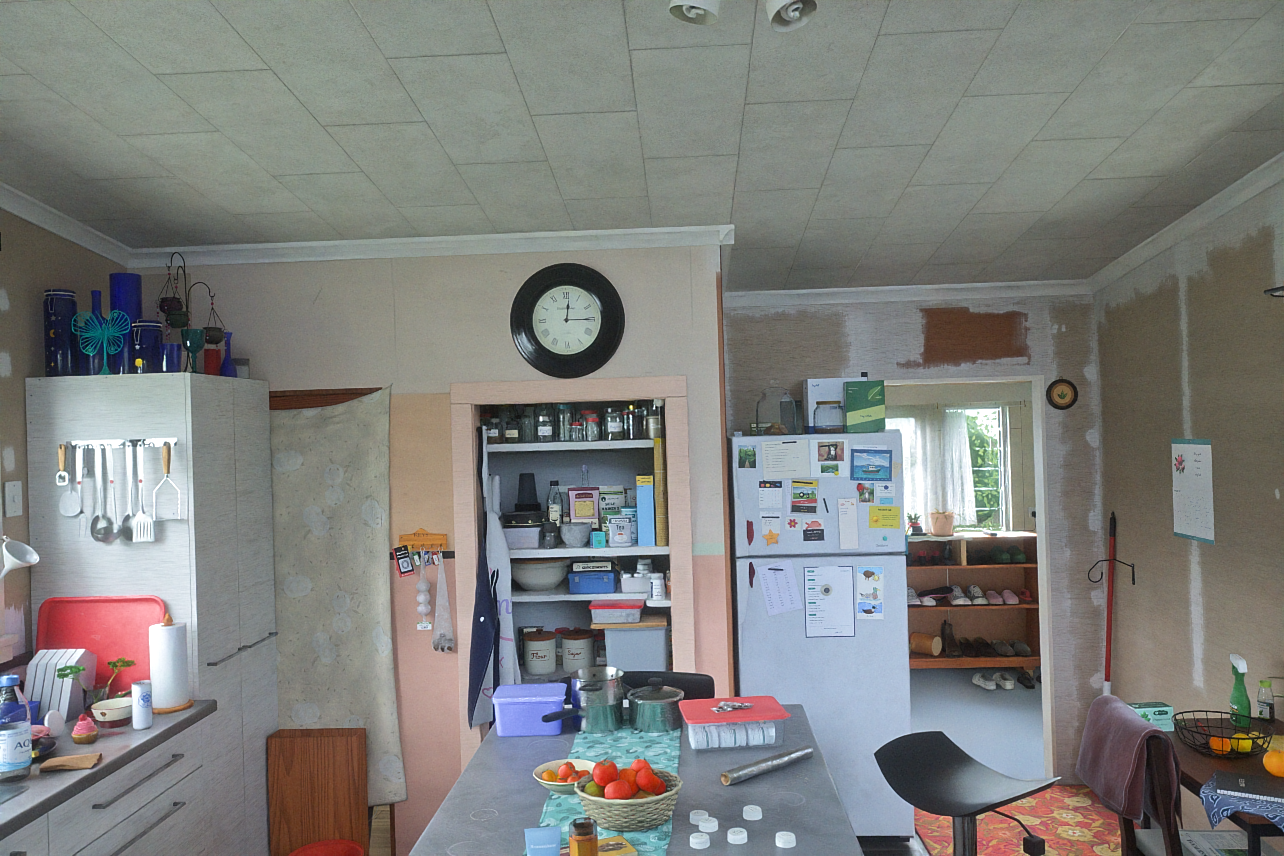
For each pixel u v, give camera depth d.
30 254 3.251
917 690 6.300
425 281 3.754
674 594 3.683
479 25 2.190
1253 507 3.370
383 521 3.753
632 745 2.647
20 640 3.146
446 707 3.743
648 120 2.713
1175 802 2.754
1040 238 3.915
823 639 4.002
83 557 3.187
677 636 3.682
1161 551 4.041
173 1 2.064
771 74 2.459
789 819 2.124
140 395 3.180
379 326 3.762
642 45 2.298
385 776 3.724
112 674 3.140
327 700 3.755
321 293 3.773
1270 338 3.242
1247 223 3.354
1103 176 3.237
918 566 6.574
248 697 3.517
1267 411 3.272
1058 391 4.624
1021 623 6.816
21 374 3.189
